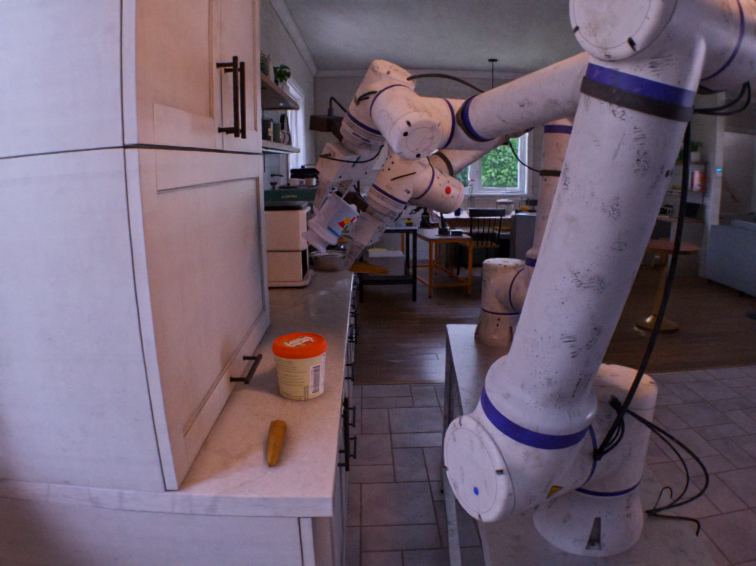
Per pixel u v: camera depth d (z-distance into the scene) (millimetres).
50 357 688
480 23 4584
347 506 2145
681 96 455
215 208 1022
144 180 654
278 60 4105
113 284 667
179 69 789
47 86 603
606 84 477
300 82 5599
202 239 938
